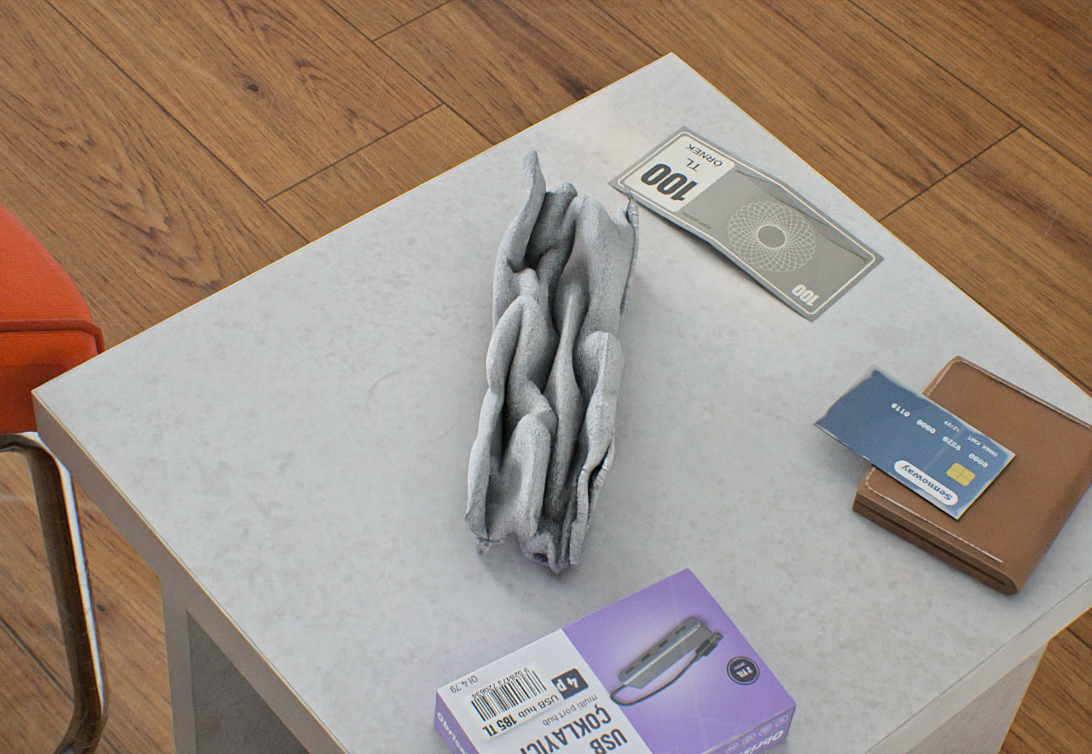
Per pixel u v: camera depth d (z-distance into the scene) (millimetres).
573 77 1932
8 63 1880
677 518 1075
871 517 1081
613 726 961
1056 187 1896
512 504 1023
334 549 1045
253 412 1094
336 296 1149
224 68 1900
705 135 1252
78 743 1400
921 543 1071
